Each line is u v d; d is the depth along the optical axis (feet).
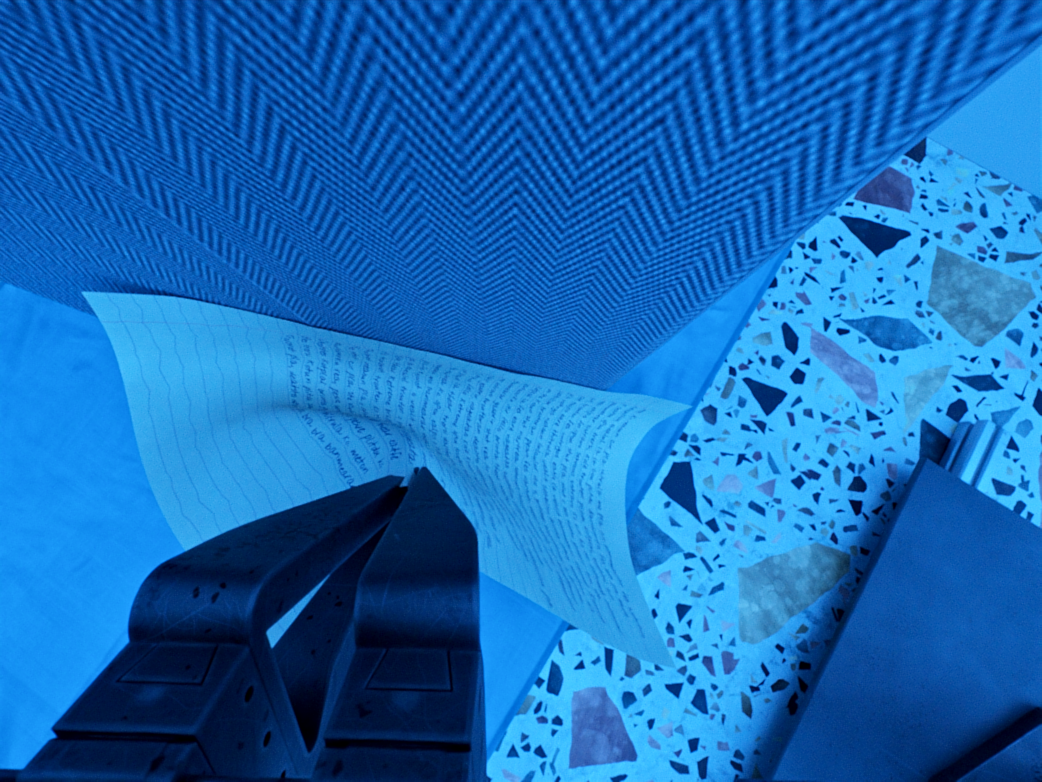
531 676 0.943
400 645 0.215
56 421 1.021
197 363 0.697
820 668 0.886
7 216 0.415
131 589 0.960
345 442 0.536
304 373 0.783
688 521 1.008
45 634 0.942
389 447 0.481
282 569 0.240
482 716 0.231
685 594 0.980
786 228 0.268
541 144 0.229
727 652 0.960
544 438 0.961
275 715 0.242
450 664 0.208
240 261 0.443
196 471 0.613
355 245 0.372
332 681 0.304
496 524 0.624
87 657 0.935
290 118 0.236
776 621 0.973
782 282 1.115
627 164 0.234
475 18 0.169
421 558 0.245
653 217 0.276
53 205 0.379
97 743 0.180
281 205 0.326
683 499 1.016
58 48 0.212
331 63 0.198
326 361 0.779
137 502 0.992
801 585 0.987
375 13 0.173
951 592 0.907
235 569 0.232
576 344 0.555
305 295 0.517
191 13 0.184
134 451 1.012
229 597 0.219
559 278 0.378
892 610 0.899
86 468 1.003
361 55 0.192
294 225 0.353
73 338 1.056
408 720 0.186
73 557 0.970
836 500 1.022
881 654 0.884
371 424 0.535
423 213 0.308
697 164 0.227
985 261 1.134
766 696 0.946
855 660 0.882
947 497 0.941
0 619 0.945
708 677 0.951
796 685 0.951
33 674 0.928
